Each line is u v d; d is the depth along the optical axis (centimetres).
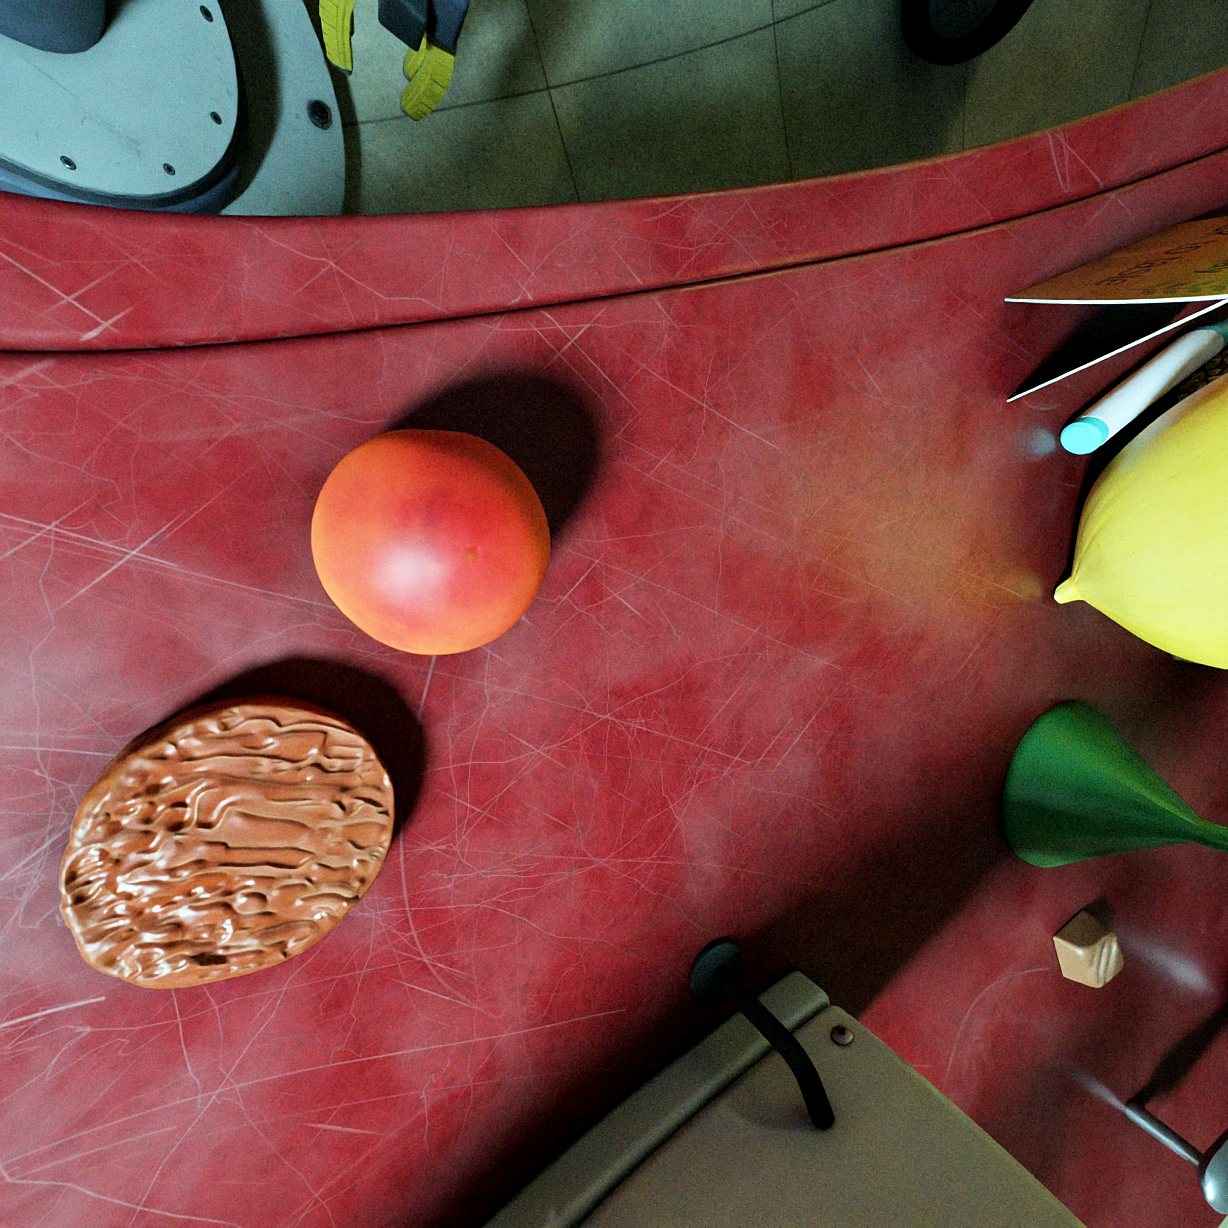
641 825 26.2
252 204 92.1
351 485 16.3
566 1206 25.0
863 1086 26.4
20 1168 18.8
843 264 26.7
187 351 17.3
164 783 17.1
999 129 161.4
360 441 19.3
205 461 17.6
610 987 26.7
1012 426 33.2
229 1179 21.0
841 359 27.4
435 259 19.5
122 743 17.8
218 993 19.9
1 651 16.5
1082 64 168.5
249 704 17.7
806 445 27.3
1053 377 34.0
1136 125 32.8
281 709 18.0
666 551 24.8
